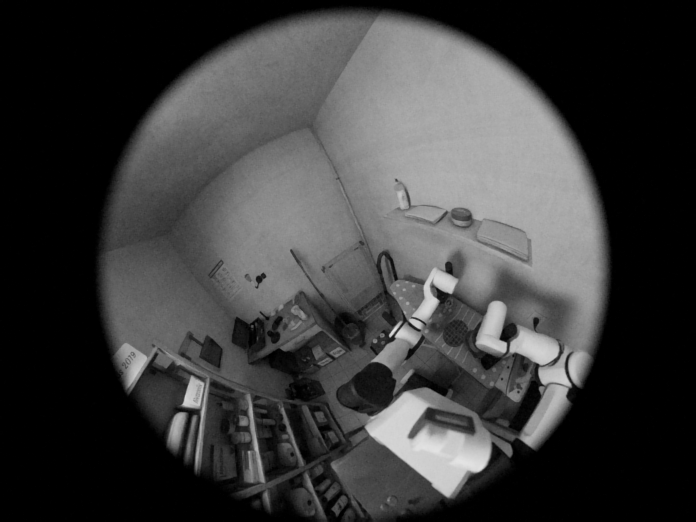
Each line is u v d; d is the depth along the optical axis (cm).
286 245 131.3
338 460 7.7
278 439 33.0
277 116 45.1
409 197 74.4
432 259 89.9
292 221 125.4
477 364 38.5
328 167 118.3
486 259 46.5
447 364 100.4
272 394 82.9
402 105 27.9
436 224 51.4
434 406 14.5
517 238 21.1
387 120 40.7
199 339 51.8
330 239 152.3
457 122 19.2
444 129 25.7
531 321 22.6
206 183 56.0
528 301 24.9
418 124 32.1
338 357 164.1
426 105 21.4
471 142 21.3
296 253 139.6
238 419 23.6
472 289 64.5
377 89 25.8
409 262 119.4
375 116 42.6
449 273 47.3
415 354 130.8
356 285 193.4
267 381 98.4
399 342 41.7
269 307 143.4
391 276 170.8
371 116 44.0
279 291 144.0
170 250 47.5
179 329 36.1
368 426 15.3
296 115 55.1
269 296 139.5
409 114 30.3
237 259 107.3
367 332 183.0
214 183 63.8
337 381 135.8
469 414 9.4
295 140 87.7
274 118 45.6
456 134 23.6
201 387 19.9
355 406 24.5
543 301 16.6
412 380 91.1
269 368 121.5
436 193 55.4
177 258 56.3
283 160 93.5
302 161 103.3
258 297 132.6
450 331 61.1
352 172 102.8
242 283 117.5
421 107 23.6
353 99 38.1
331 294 179.4
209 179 55.6
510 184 18.3
